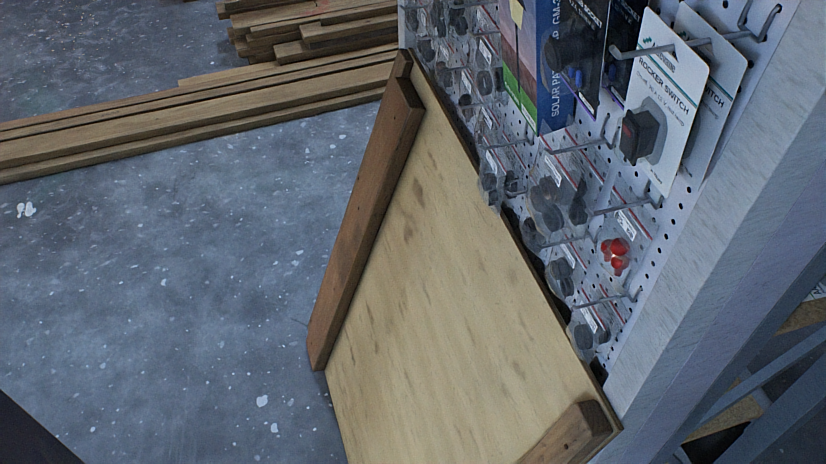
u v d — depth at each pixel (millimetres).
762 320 748
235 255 2293
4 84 2900
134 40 3114
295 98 2724
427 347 1348
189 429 1890
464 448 1220
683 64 498
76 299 2178
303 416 1913
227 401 1944
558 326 954
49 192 2487
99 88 2884
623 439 936
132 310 2149
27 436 678
